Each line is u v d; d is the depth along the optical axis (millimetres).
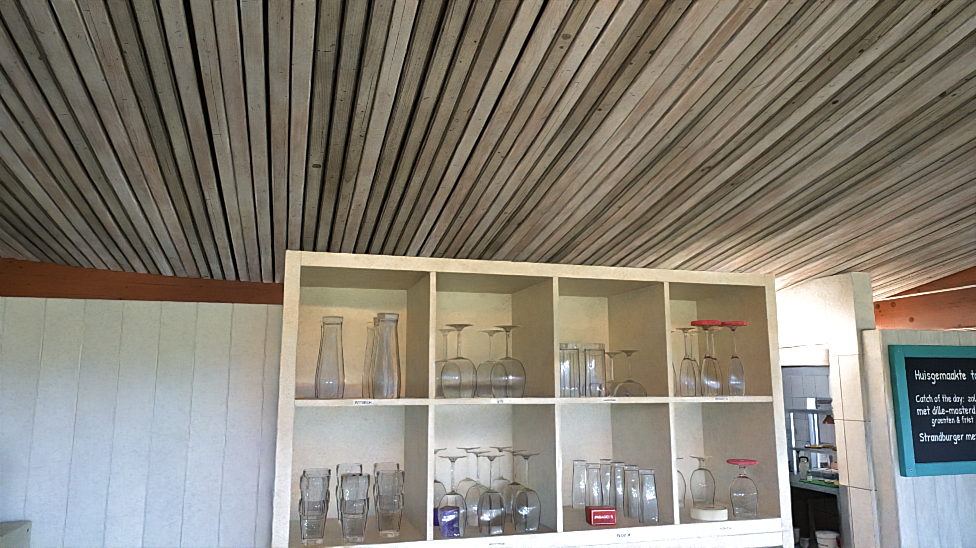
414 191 1862
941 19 1322
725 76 1449
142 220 1992
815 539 7693
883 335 2571
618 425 2289
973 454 2579
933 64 1459
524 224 2123
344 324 2145
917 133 1735
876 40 1368
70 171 1681
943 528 2508
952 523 2522
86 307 1961
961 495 2555
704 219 2170
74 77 1332
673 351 2450
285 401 1698
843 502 2680
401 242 2230
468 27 1259
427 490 1762
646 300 2145
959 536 2522
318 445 2066
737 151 1746
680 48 1350
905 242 2498
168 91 1391
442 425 2179
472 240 2249
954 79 1517
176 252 2269
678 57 1375
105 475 1908
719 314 2367
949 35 1375
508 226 2141
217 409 2014
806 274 2815
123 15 1191
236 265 2593
